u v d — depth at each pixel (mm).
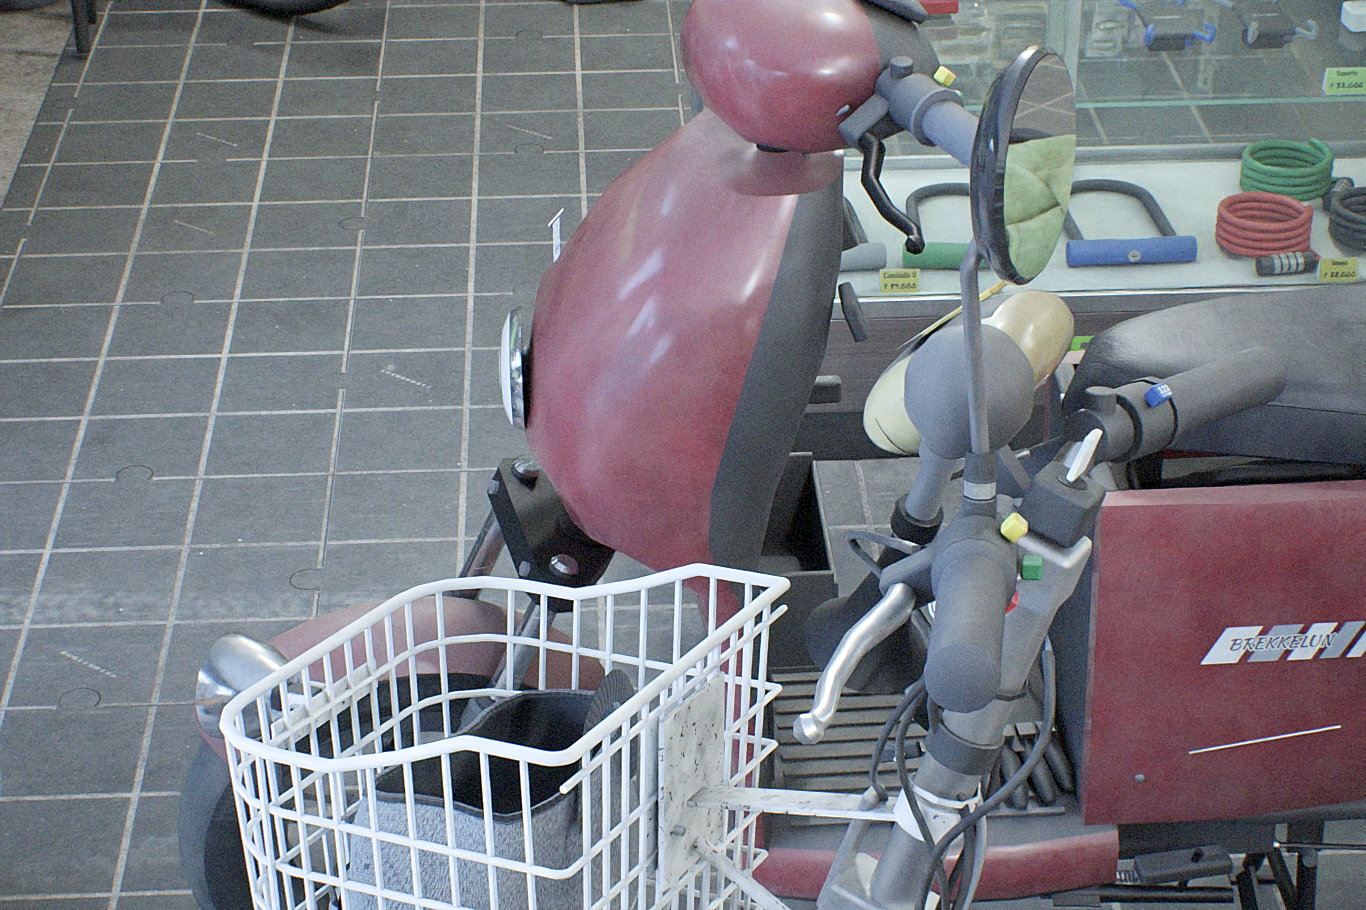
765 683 1805
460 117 4530
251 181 4314
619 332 2208
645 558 2264
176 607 3260
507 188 4286
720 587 2281
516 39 4830
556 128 4488
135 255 4086
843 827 2471
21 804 2928
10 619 3238
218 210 4222
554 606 2367
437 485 3500
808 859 2454
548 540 2410
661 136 4458
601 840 1587
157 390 3723
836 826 2472
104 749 3013
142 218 4201
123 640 3198
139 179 4323
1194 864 2449
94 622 3232
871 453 3549
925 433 1445
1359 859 2834
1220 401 1667
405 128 4492
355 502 3465
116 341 3848
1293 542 2314
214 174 4338
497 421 3643
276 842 2523
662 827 1640
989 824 2469
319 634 2435
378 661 2422
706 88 2192
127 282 4009
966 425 1427
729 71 2161
